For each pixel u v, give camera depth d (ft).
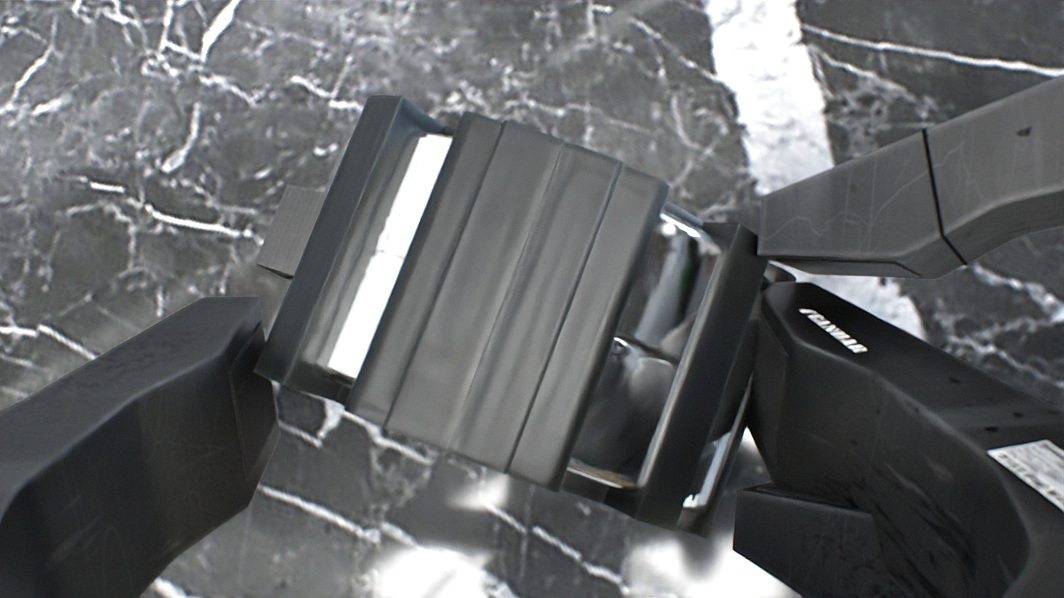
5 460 0.313
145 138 0.710
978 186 0.366
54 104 0.716
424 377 0.381
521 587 0.655
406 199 0.413
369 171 0.415
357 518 0.664
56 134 0.712
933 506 0.339
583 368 0.385
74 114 0.714
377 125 0.423
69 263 0.697
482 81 0.709
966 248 0.411
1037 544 0.265
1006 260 0.679
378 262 0.410
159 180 0.705
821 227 0.402
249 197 0.701
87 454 0.330
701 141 0.698
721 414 0.439
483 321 0.384
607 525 0.659
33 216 0.703
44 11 0.727
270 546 0.663
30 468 0.309
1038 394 0.664
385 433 0.673
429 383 0.381
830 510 0.389
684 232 0.407
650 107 0.703
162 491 0.376
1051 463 0.301
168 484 0.378
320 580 0.659
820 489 0.406
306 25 0.720
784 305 0.430
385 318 0.392
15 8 0.728
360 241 0.418
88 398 0.354
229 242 0.696
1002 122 0.362
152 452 0.367
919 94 0.698
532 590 0.654
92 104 0.715
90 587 0.337
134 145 0.709
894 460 0.359
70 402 0.351
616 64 0.708
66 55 0.721
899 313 0.675
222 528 0.666
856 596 0.379
